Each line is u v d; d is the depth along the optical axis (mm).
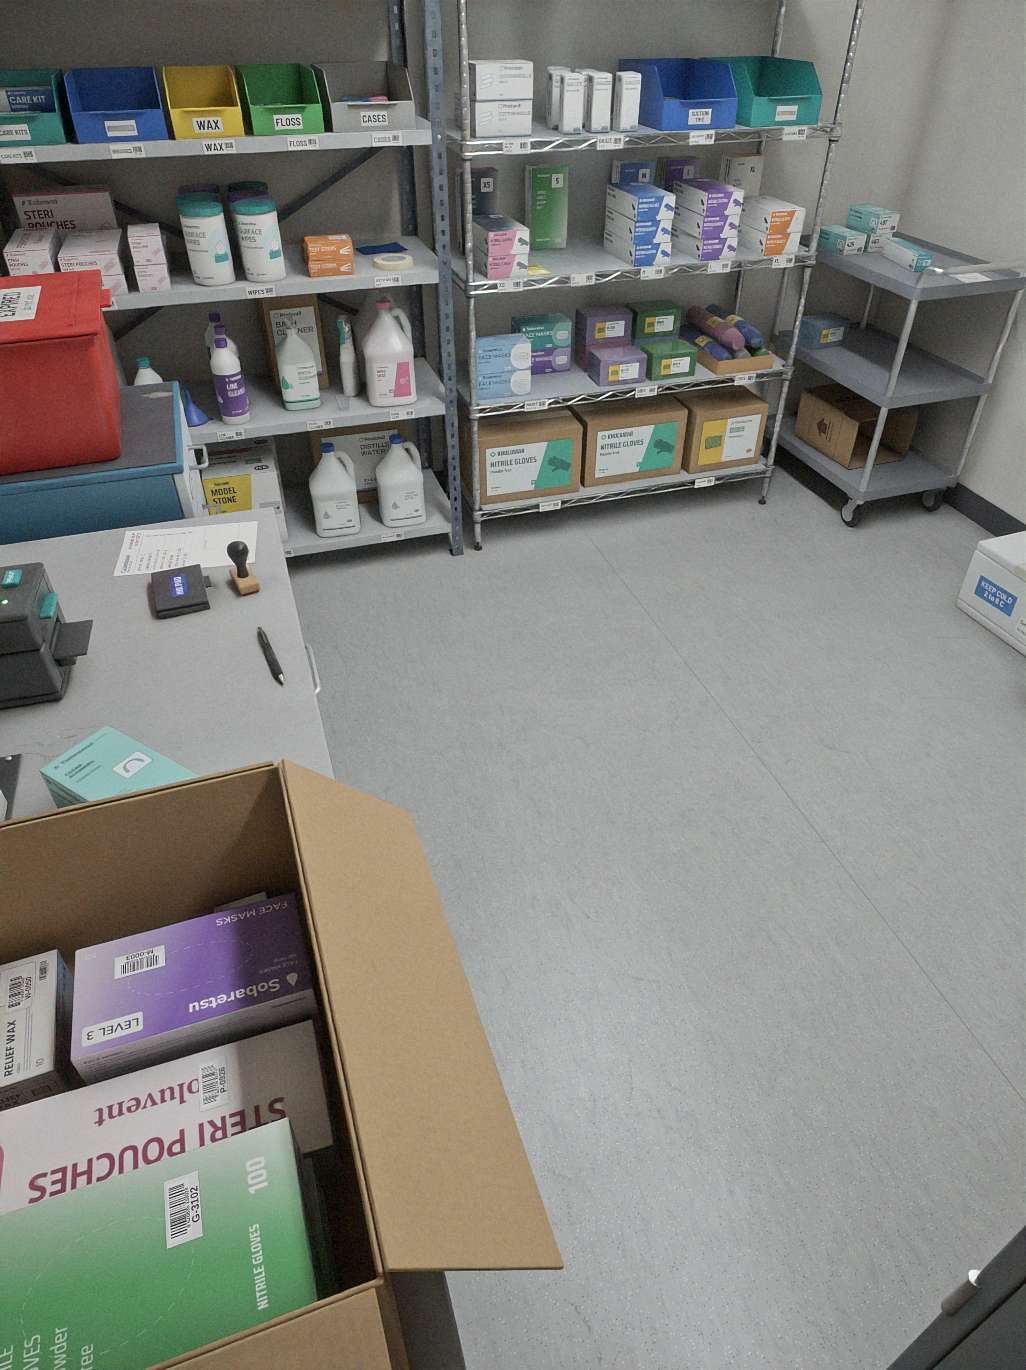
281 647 1224
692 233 2794
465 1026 673
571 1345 1339
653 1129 1589
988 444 3225
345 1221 658
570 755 2350
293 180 2723
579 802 2216
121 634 1248
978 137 3013
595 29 2728
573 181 2976
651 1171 1533
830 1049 1708
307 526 3057
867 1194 1505
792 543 3226
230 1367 438
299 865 679
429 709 2496
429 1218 510
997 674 2623
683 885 2015
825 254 3096
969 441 3196
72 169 2537
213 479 2774
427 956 704
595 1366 1319
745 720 2461
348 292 2969
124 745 977
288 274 2519
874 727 2438
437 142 2353
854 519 3276
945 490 3346
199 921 764
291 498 3220
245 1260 524
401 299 3036
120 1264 522
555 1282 1403
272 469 2820
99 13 2353
